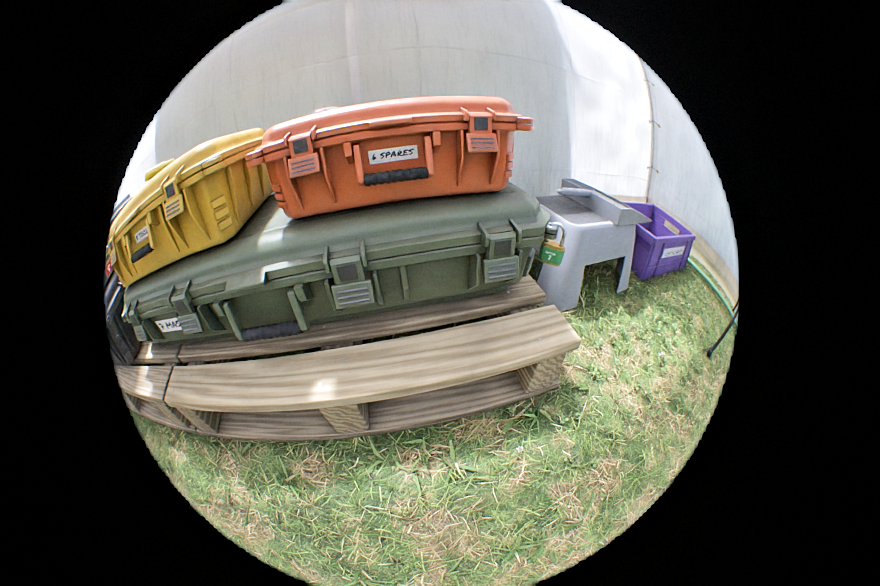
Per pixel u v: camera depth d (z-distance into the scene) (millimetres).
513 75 696
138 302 301
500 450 392
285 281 344
